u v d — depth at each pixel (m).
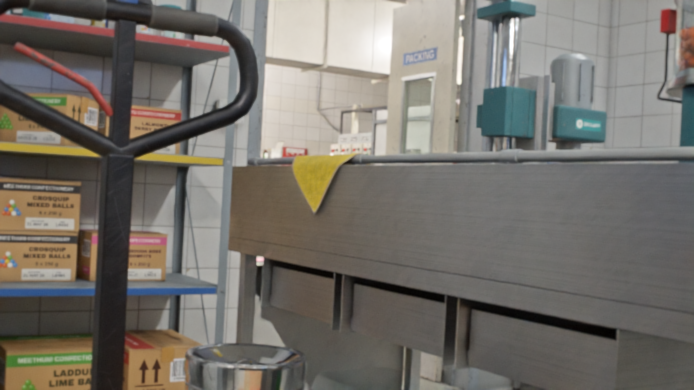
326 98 11.346
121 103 1.114
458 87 10.243
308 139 11.226
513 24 1.750
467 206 1.532
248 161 2.401
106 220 1.104
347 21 9.149
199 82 3.662
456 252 1.553
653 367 1.359
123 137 1.117
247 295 2.399
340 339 2.606
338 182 1.922
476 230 1.508
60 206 3.057
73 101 2.949
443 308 1.732
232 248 2.404
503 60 1.757
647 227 1.192
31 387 2.961
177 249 3.629
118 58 1.111
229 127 3.198
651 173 1.190
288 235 2.117
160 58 3.411
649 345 1.352
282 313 2.502
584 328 1.697
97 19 1.102
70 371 3.031
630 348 1.329
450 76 4.635
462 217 1.542
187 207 3.652
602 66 4.915
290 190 2.119
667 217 1.163
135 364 3.092
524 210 1.406
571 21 4.778
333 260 1.925
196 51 3.191
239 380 1.577
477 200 1.509
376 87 11.744
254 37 3.783
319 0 8.968
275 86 10.957
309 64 9.087
